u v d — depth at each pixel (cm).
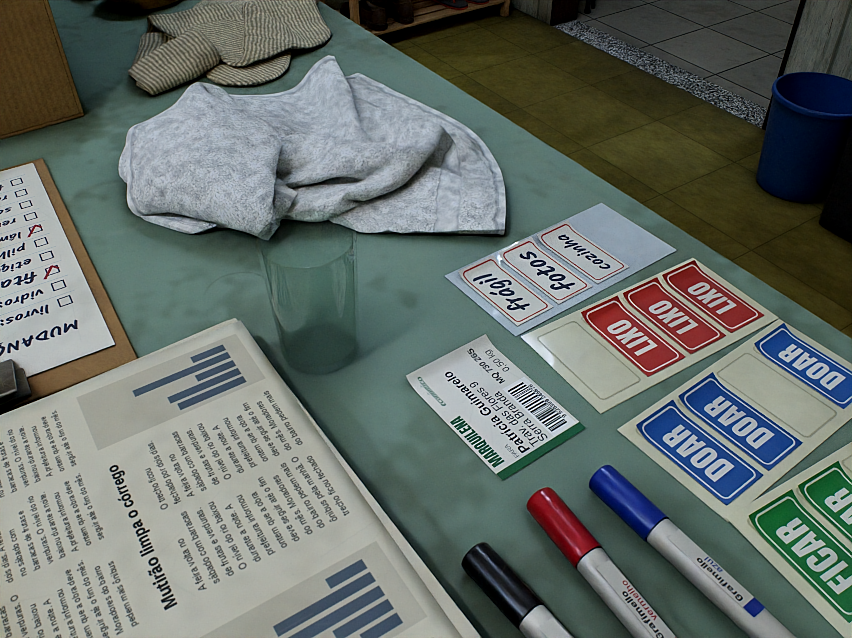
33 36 73.2
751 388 50.8
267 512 41.6
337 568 39.1
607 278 59.4
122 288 59.2
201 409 47.0
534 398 50.4
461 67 269.5
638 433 48.1
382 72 87.2
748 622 37.7
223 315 56.8
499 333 55.1
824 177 199.6
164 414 46.8
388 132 74.1
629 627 37.9
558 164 72.1
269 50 88.0
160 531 40.7
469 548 42.4
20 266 60.7
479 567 39.7
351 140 67.8
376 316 56.6
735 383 51.2
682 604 39.8
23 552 39.8
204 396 47.8
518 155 73.4
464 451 47.3
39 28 73.1
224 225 62.4
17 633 36.6
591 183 69.6
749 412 49.2
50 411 47.0
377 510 41.6
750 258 187.8
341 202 63.3
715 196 208.1
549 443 47.6
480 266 60.2
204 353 50.7
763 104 247.6
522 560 41.8
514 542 42.6
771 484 45.2
